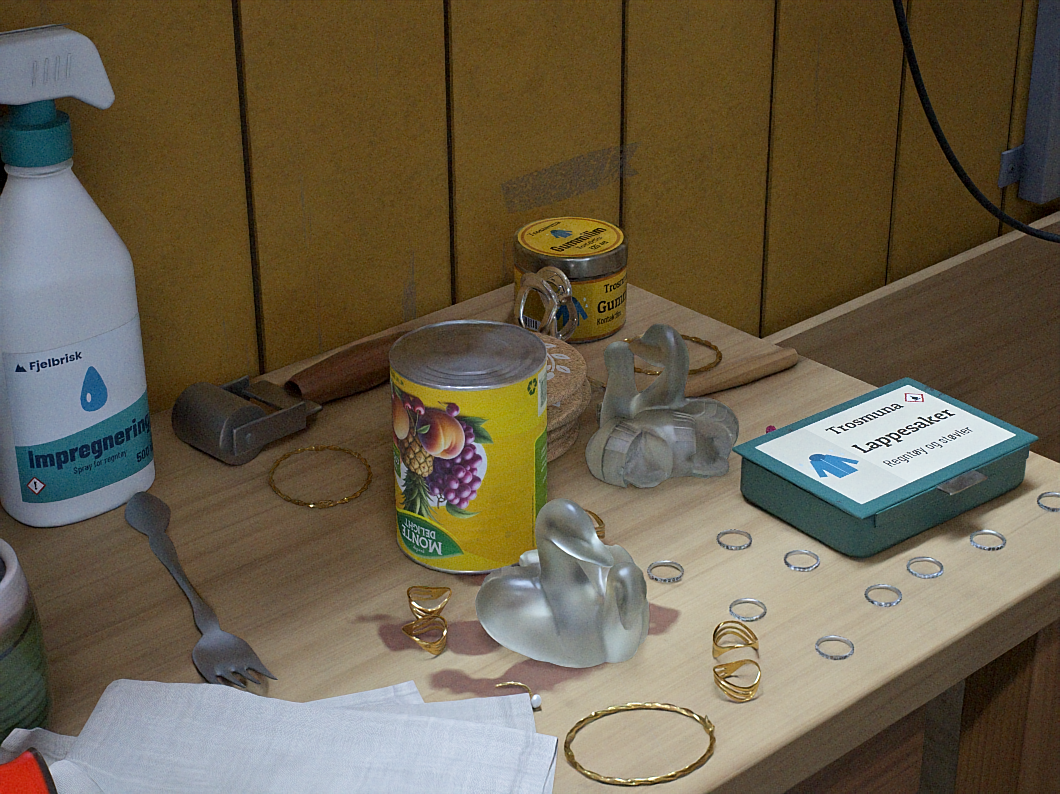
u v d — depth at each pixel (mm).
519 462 957
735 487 1052
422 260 1241
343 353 1139
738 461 1077
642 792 825
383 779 820
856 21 1454
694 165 1385
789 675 898
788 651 916
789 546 998
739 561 986
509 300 1268
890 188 1551
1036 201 1655
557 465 1074
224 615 945
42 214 957
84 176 1056
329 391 1123
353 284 1209
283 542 1005
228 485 1057
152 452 1047
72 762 745
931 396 1080
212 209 1119
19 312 961
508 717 864
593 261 1186
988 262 1601
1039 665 1048
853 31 1455
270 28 1106
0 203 964
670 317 1244
